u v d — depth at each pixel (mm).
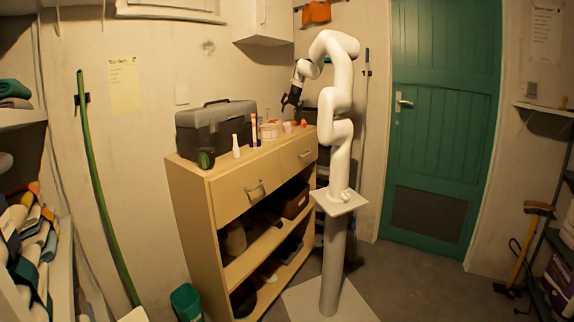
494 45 830
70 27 484
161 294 960
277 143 1030
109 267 715
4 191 341
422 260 1369
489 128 964
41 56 398
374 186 1546
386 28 1226
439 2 1011
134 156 807
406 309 1045
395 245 1583
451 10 974
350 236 1465
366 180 1581
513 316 694
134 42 727
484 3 812
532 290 676
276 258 1473
